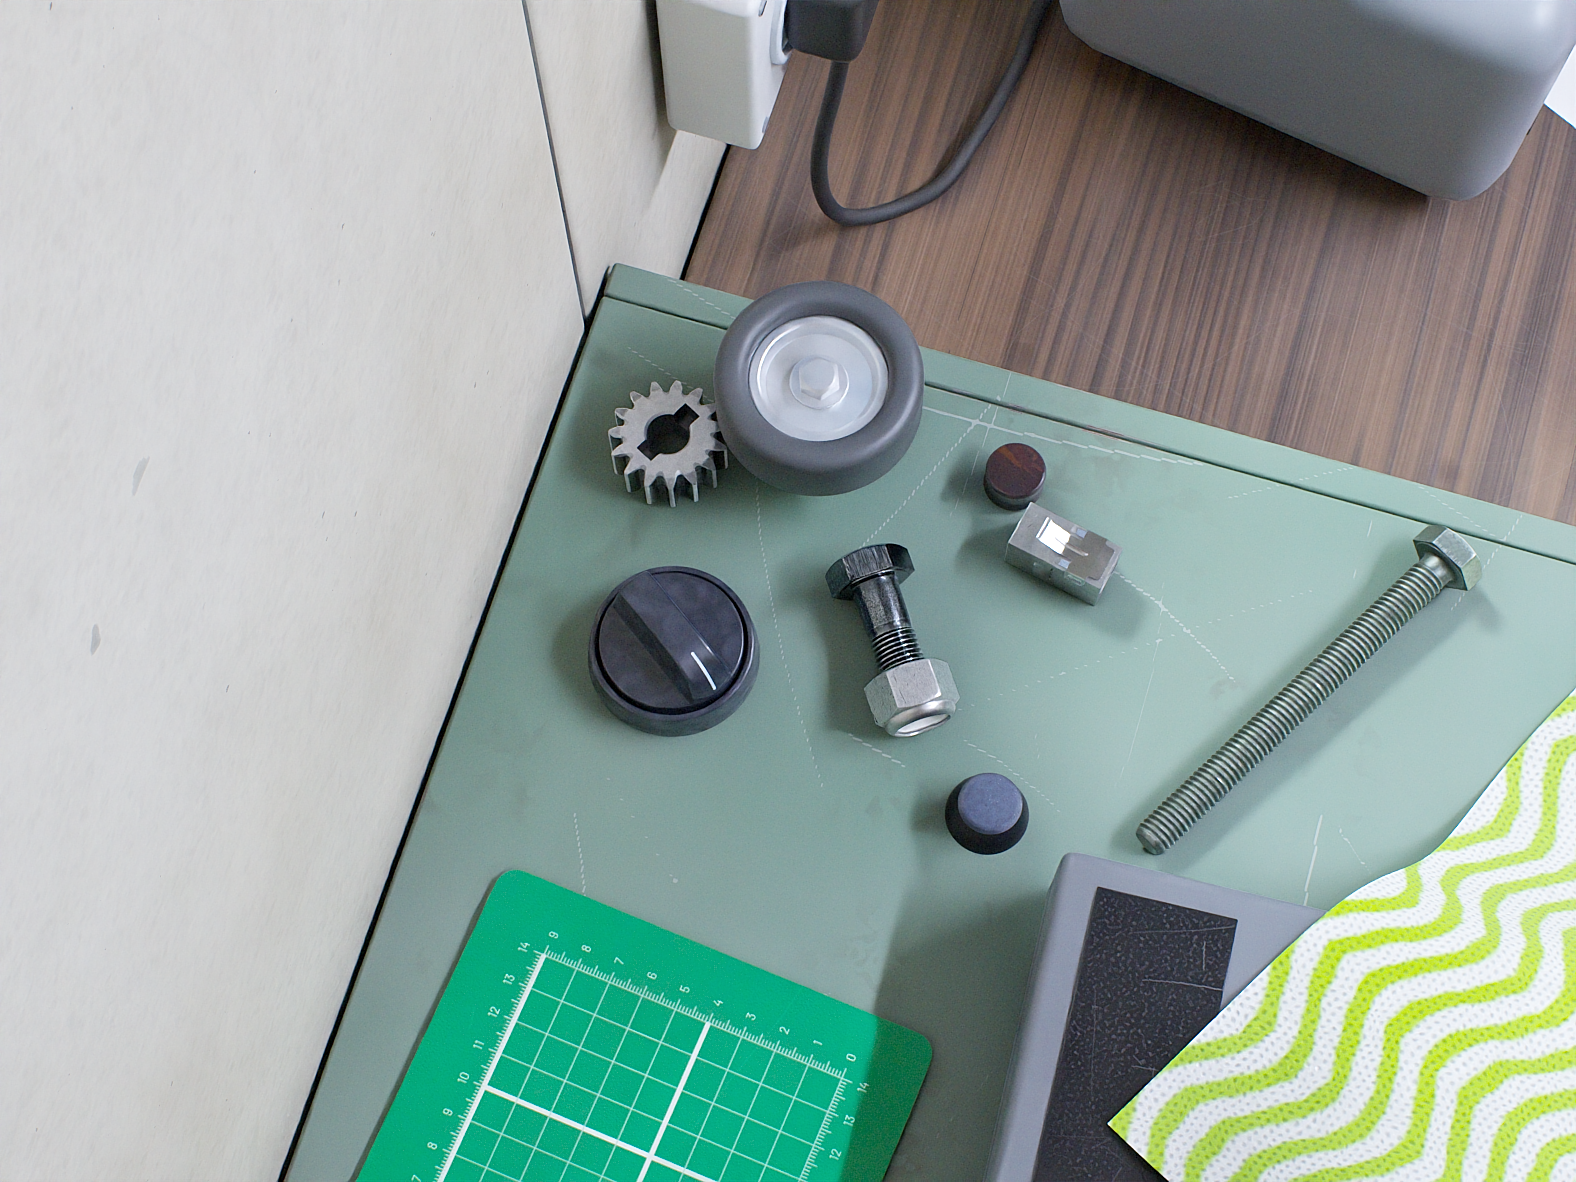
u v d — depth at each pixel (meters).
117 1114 0.567
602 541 0.788
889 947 0.752
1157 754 0.770
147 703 0.508
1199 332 0.941
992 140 0.963
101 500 0.454
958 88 0.969
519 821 0.762
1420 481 0.924
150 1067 0.581
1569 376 0.937
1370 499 0.794
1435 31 0.845
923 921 0.755
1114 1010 0.700
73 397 0.428
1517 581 0.787
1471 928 0.713
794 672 0.776
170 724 0.526
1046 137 0.963
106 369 0.439
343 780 0.677
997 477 0.781
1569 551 0.790
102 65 0.402
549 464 0.795
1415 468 0.926
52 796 0.472
